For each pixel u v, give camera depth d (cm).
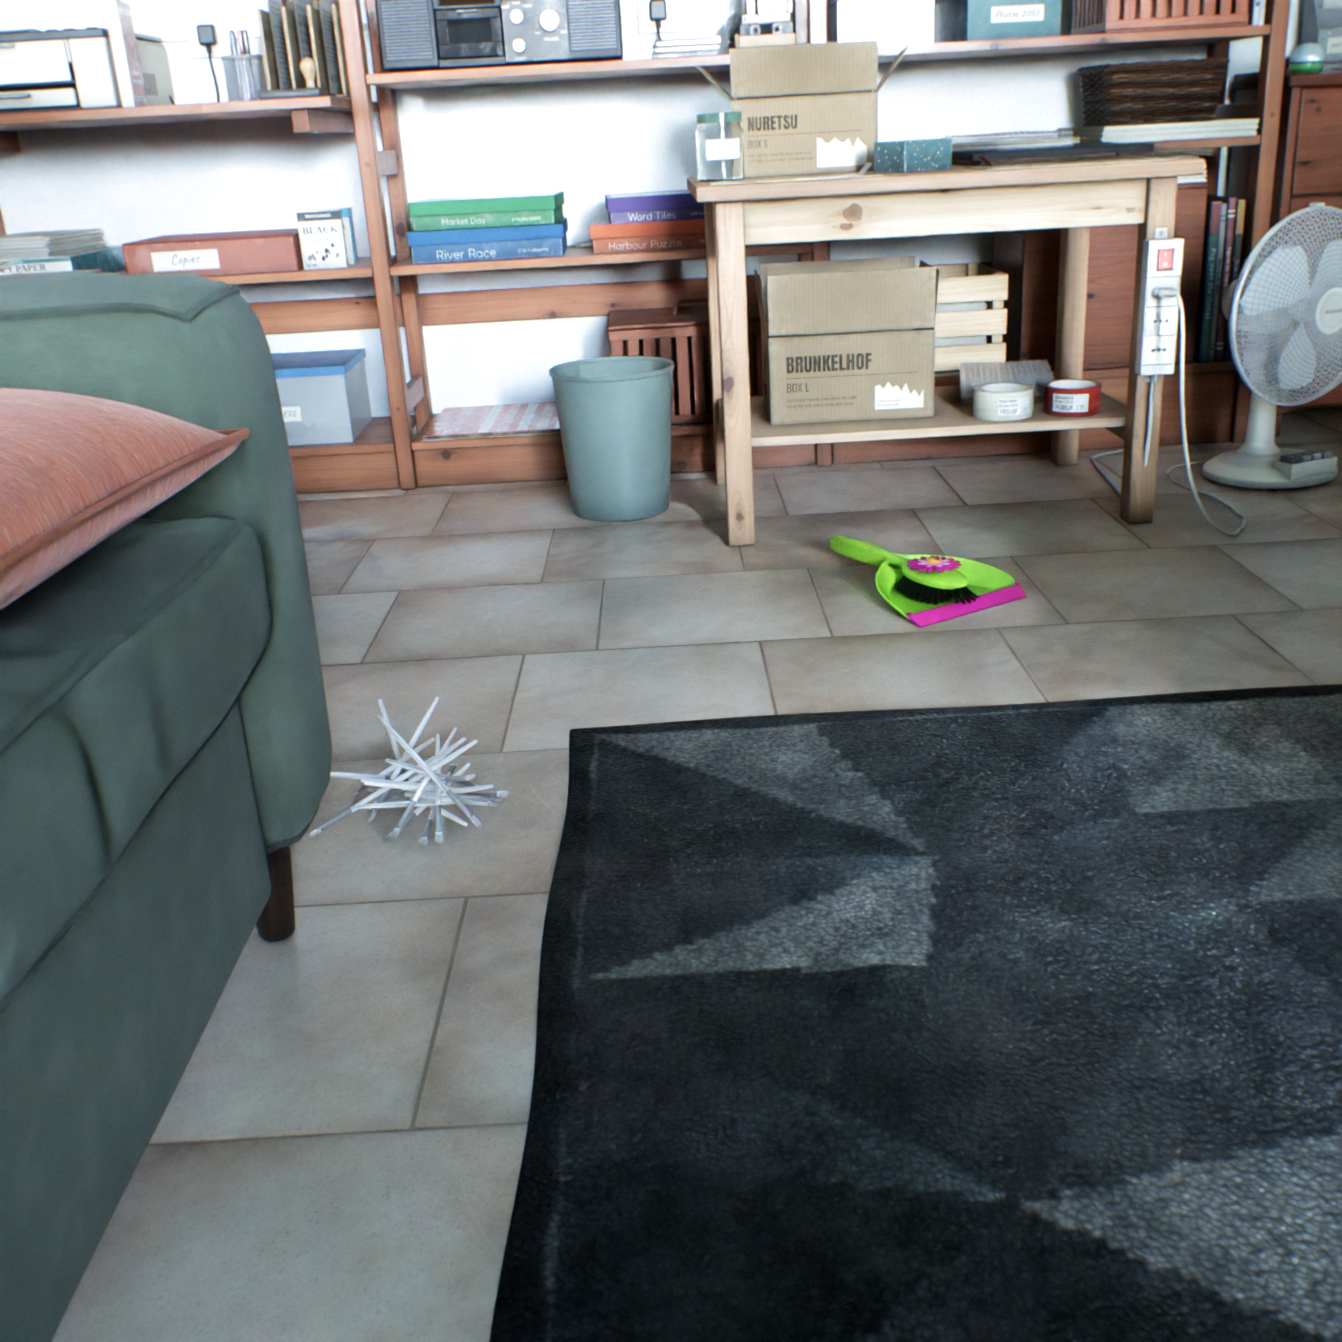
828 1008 111.2
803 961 117.7
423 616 211.1
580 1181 94.2
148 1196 95.8
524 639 199.0
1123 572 213.5
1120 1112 97.8
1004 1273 84.6
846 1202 91.1
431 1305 85.5
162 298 99.8
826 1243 87.9
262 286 306.1
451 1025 112.7
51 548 69.4
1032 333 281.9
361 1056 109.3
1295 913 120.8
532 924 126.6
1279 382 248.7
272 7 267.4
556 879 132.9
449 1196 94.3
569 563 233.4
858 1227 89.0
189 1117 103.5
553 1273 86.7
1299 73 268.6
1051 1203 90.1
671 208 274.6
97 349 97.5
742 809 144.4
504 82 284.8
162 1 285.3
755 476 284.9
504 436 285.7
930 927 121.6
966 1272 84.5
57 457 72.9
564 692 179.2
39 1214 69.1
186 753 80.3
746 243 221.0
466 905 130.4
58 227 300.7
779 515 255.4
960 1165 93.5
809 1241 88.1
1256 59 293.9
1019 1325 80.9
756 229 220.2
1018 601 203.3
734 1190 92.7
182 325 99.0
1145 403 230.2
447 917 128.4
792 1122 98.7
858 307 237.4
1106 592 205.1
